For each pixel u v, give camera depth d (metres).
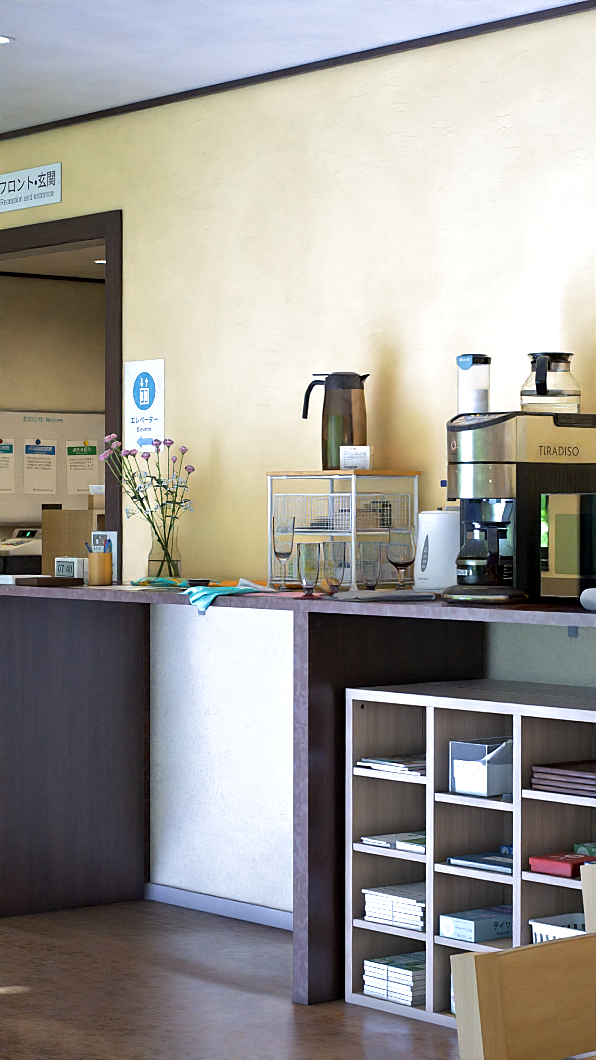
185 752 7.156
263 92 6.847
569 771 5.214
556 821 5.382
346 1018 5.587
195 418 7.108
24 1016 5.601
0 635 6.940
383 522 6.253
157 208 7.254
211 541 7.050
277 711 6.811
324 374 6.378
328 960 5.778
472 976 2.202
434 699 5.525
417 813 5.898
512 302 6.058
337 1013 5.643
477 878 5.627
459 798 5.466
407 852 5.607
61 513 9.172
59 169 7.664
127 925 6.832
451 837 5.570
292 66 6.704
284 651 6.785
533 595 5.547
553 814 5.376
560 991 2.294
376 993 5.709
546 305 5.964
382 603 5.535
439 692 5.644
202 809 7.091
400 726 5.858
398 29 6.182
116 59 6.601
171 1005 5.730
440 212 6.266
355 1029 5.469
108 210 7.457
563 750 5.395
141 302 7.321
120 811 7.225
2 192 7.932
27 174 7.812
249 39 6.318
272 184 6.817
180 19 6.059
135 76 6.862
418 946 5.904
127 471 7.383
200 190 7.084
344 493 6.279
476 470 5.497
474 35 6.150
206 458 7.067
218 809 7.030
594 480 5.680
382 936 5.825
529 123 6.007
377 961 5.731
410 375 6.362
